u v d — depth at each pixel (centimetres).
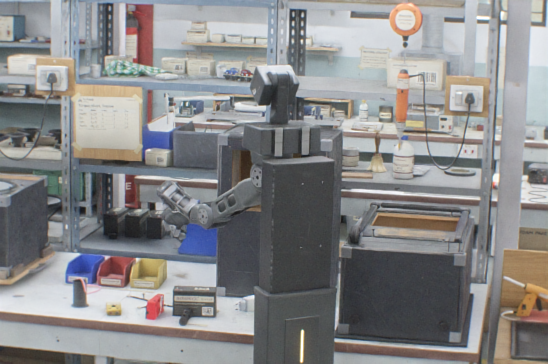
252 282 470.9
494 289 546.2
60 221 574.2
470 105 429.1
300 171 384.3
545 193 673.8
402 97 439.0
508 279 463.3
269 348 389.8
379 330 427.5
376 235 439.4
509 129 531.9
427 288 421.5
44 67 459.0
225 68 529.0
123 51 673.5
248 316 451.3
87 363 574.5
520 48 524.6
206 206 428.3
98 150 520.3
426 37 890.8
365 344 423.7
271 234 384.7
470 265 464.6
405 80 437.6
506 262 472.3
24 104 983.0
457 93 430.8
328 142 455.2
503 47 902.3
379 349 423.0
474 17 430.9
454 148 849.1
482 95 429.8
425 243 431.6
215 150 518.9
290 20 540.4
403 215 474.8
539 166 699.6
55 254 527.4
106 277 482.1
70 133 524.1
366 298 426.3
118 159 519.3
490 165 491.3
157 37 951.6
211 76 526.6
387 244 429.1
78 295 454.8
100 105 516.4
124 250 529.0
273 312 388.0
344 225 942.3
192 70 536.4
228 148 463.0
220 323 442.5
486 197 494.0
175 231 459.5
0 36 938.1
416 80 509.3
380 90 502.9
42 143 566.7
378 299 425.5
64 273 499.4
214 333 433.6
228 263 471.3
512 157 533.9
